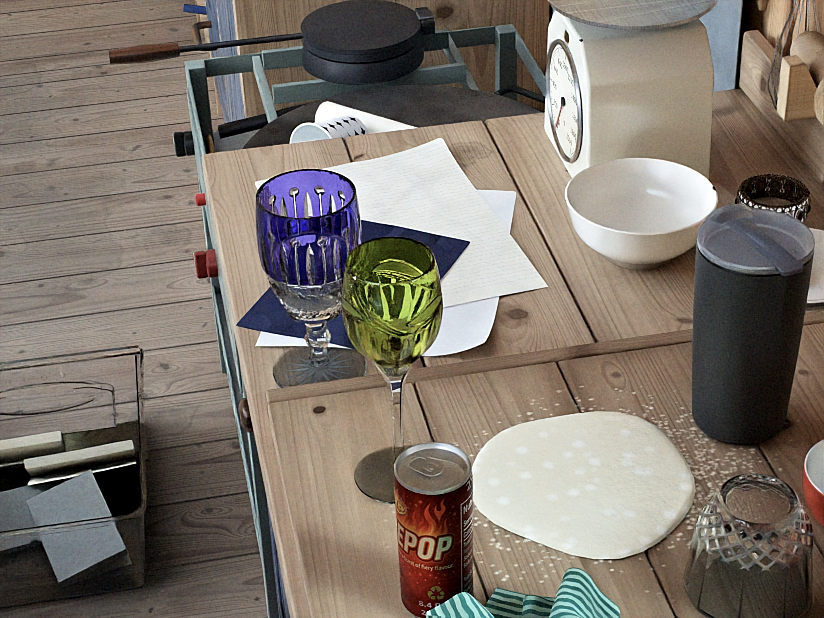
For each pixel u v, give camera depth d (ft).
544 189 5.635
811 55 4.440
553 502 4.179
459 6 8.858
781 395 4.272
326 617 3.883
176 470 8.698
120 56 7.866
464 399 4.560
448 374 4.661
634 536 4.065
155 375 9.401
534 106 9.281
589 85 5.319
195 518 8.379
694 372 4.327
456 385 4.614
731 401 4.257
